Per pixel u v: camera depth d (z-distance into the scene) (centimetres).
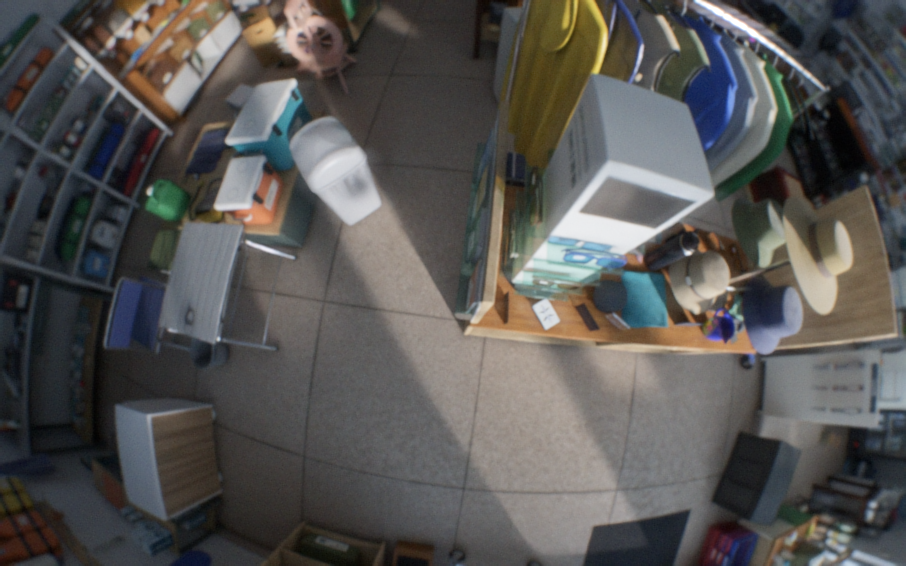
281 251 180.7
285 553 108.5
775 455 108.2
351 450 155.3
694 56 55.6
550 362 165.4
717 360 162.5
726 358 162.5
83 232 134.2
